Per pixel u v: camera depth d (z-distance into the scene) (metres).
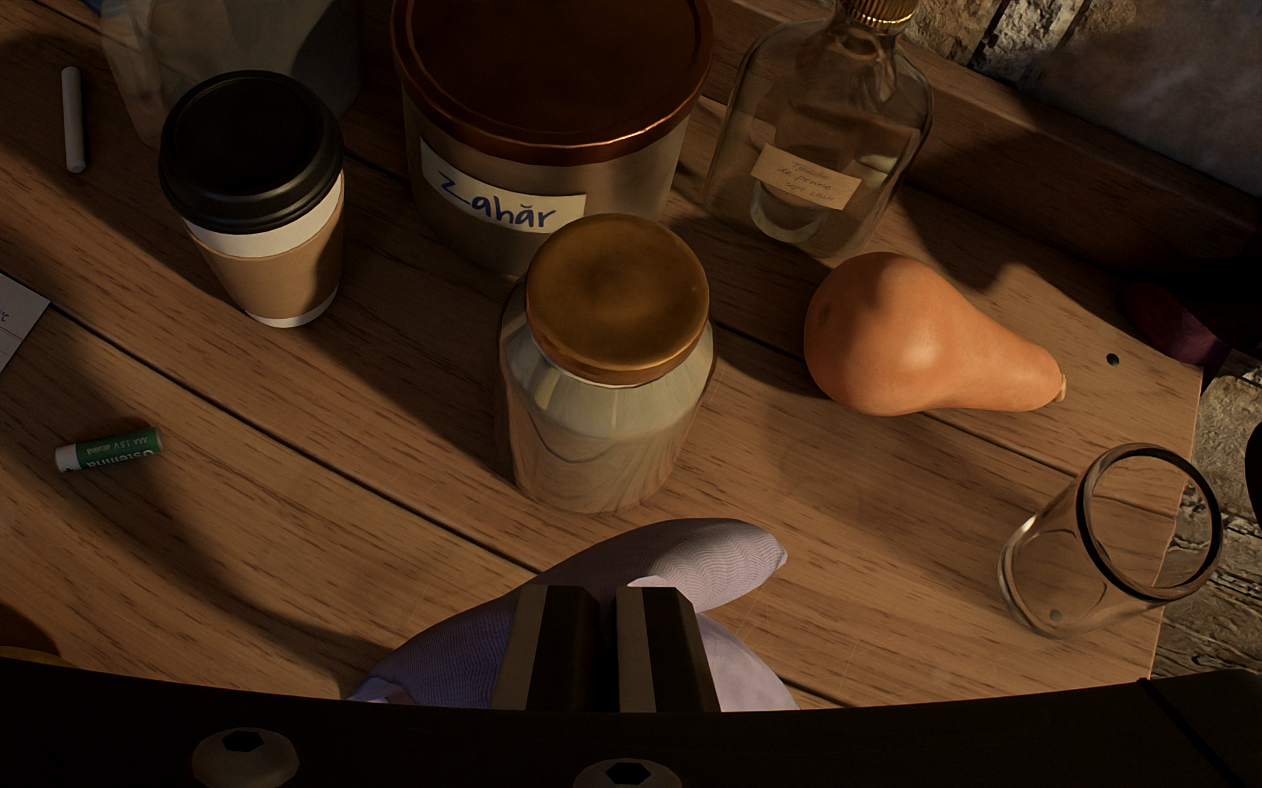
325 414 0.405
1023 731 0.058
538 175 0.395
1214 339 0.472
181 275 0.426
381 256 0.450
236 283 0.378
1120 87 0.457
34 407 0.379
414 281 0.446
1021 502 0.434
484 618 0.130
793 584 0.398
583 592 0.119
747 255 0.485
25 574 0.341
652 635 0.104
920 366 0.401
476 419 0.416
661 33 0.419
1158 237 0.483
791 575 0.401
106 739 0.050
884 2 0.366
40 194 0.434
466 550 0.385
